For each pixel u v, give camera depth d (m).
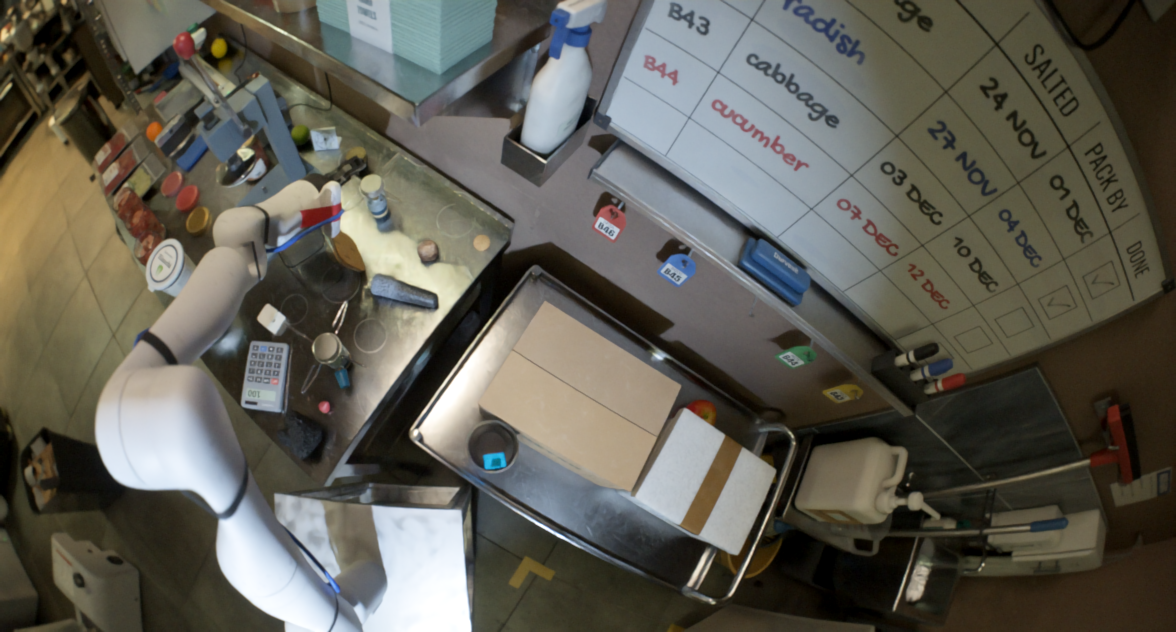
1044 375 0.412
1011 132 0.255
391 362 0.771
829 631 1.019
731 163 0.510
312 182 0.536
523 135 0.535
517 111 0.648
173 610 0.766
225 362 0.647
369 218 0.865
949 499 0.856
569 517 0.785
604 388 0.705
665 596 1.493
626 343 0.966
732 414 0.975
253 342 0.674
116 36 0.460
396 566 0.655
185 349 0.246
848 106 0.361
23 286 0.755
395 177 0.922
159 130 0.702
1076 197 0.234
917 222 0.408
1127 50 0.099
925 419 0.677
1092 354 0.324
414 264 0.860
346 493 1.013
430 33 0.337
